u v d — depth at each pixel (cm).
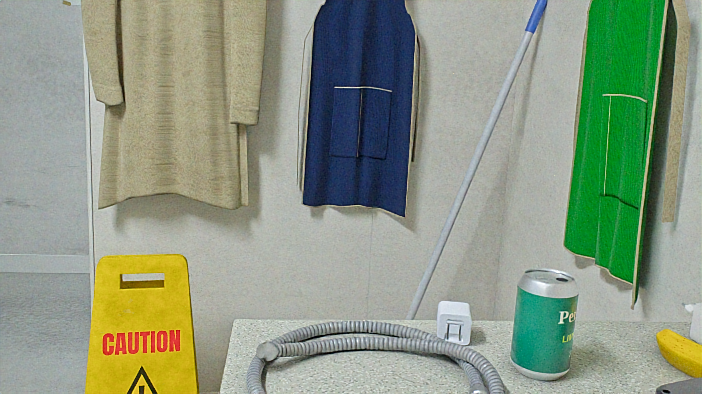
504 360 74.8
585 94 132.1
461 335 78.3
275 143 179.1
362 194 181.4
